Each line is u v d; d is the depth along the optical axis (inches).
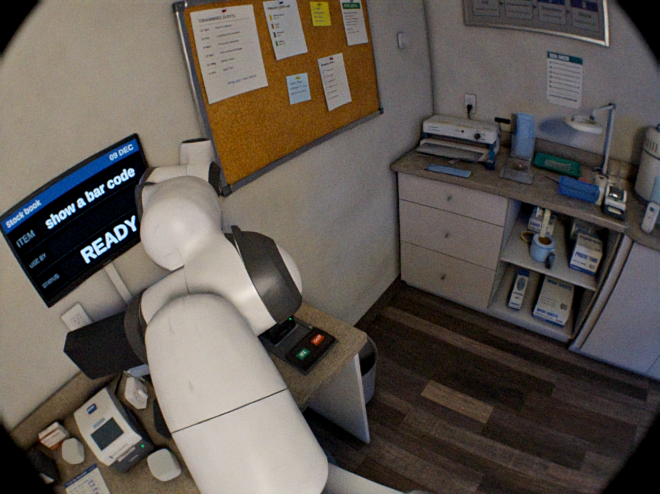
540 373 57.45
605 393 47.19
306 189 49.72
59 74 19.25
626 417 40.17
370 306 77.97
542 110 58.28
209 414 7.67
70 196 21.99
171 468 21.03
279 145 42.40
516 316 66.55
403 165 65.13
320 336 32.62
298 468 7.61
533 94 57.72
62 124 21.32
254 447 7.48
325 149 50.40
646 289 38.34
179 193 14.13
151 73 26.68
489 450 47.17
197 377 8.13
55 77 19.04
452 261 70.25
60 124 21.15
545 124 59.52
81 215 23.28
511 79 59.29
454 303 79.63
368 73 52.12
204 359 8.46
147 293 12.93
